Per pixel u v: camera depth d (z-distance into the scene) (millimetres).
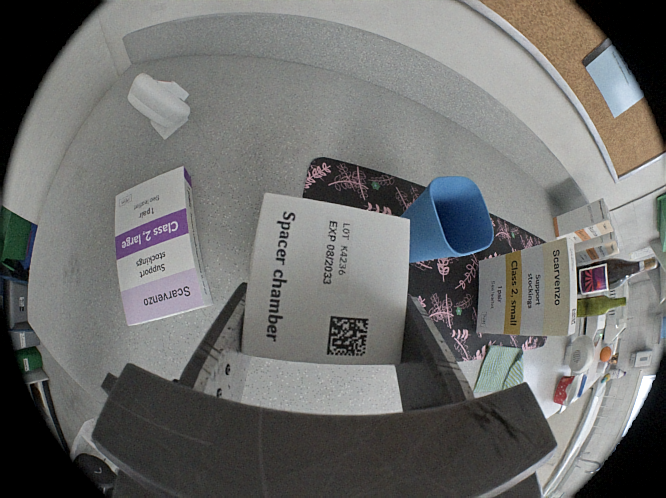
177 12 149
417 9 167
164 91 148
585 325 379
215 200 219
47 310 109
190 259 177
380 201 261
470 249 177
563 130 236
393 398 219
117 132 196
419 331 73
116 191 187
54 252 134
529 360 281
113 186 186
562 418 568
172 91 181
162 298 163
